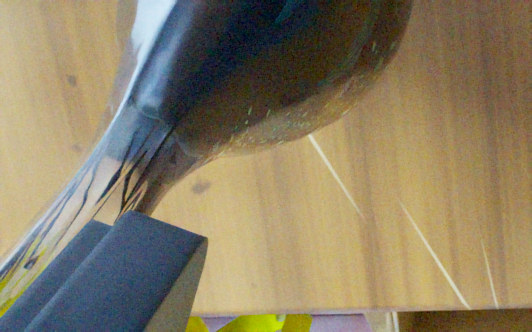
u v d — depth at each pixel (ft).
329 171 0.628
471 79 0.587
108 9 0.613
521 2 0.564
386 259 0.644
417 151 0.611
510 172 0.605
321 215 0.641
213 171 0.643
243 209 0.650
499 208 0.615
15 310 0.185
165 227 0.216
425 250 0.636
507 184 0.608
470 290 0.641
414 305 0.654
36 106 0.650
